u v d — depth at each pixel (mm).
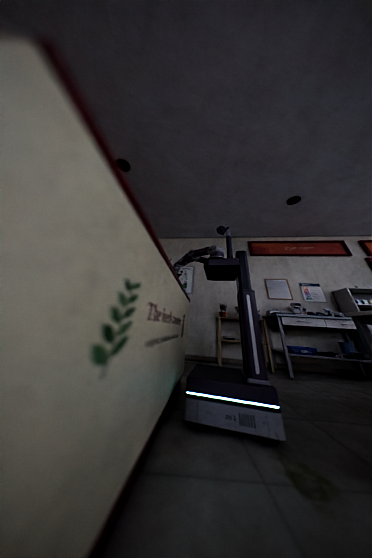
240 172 2066
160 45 1171
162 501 424
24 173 155
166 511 401
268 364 2141
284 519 402
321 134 1620
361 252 2952
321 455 628
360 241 3043
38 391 174
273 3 994
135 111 1545
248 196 2424
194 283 2973
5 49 139
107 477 307
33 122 162
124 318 354
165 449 603
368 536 380
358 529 392
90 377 253
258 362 866
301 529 384
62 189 196
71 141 207
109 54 1226
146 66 1271
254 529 377
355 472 559
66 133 199
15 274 150
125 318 358
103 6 1041
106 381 295
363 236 3147
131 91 1414
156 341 591
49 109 178
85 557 253
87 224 238
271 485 490
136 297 411
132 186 2392
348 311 2295
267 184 2206
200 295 2824
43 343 178
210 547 341
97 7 1046
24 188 156
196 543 346
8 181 143
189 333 2485
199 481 486
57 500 201
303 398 1186
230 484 484
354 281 2659
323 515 417
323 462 594
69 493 219
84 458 245
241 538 359
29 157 159
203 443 648
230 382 800
